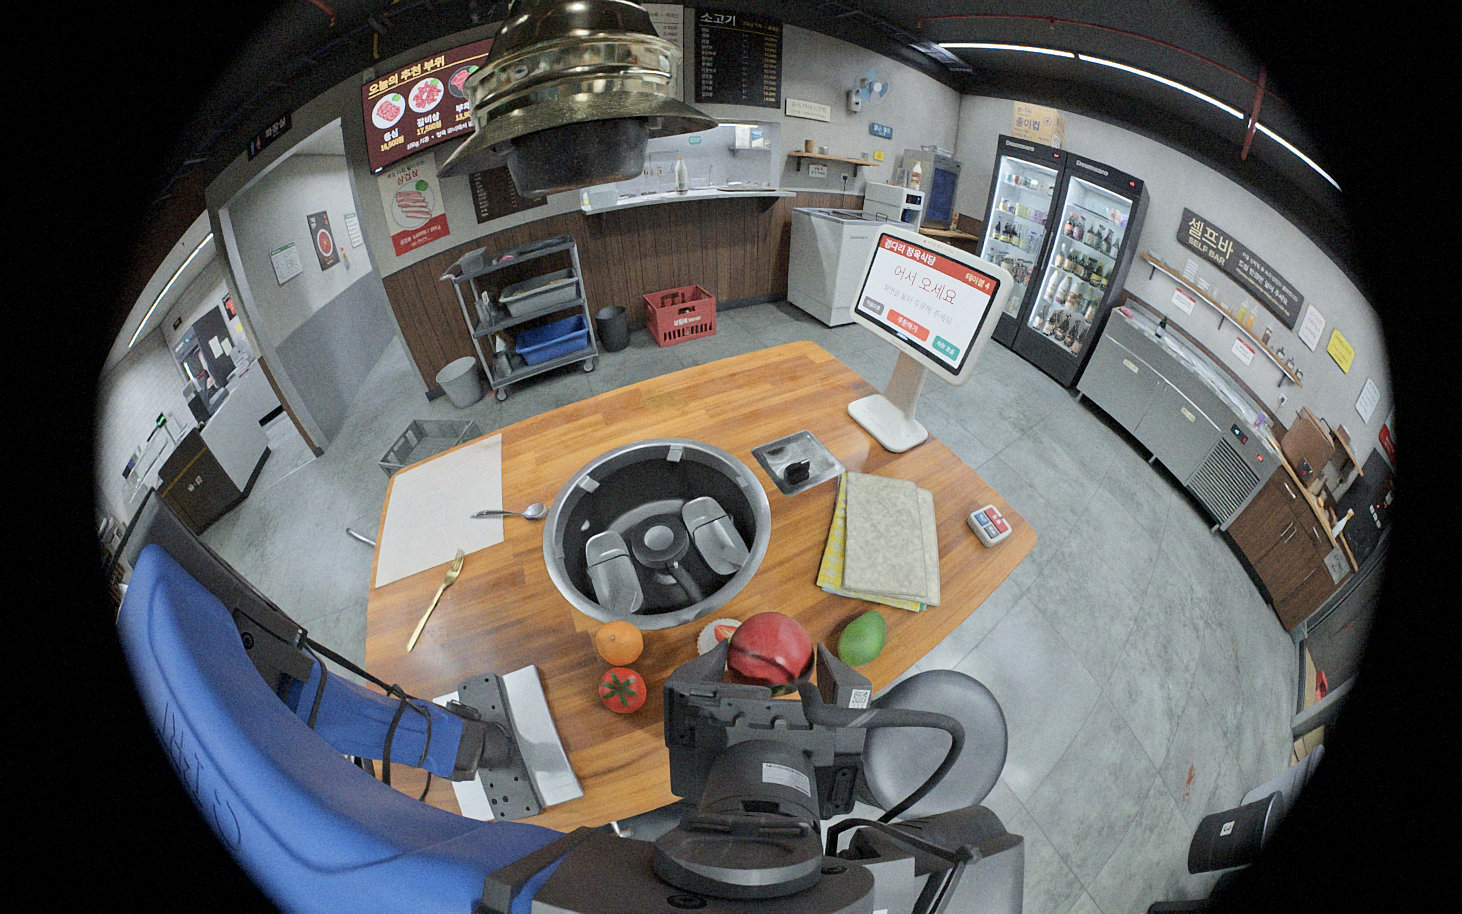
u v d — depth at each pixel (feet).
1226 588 2.778
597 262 7.184
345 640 2.755
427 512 1.833
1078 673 2.847
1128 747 1.861
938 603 1.528
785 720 0.512
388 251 4.368
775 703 0.531
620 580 2.214
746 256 8.842
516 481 2.066
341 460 5.330
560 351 6.919
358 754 0.288
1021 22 2.417
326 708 0.254
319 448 5.327
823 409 2.603
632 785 0.982
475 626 1.378
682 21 3.947
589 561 2.133
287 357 4.067
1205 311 3.784
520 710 1.110
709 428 2.436
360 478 4.983
